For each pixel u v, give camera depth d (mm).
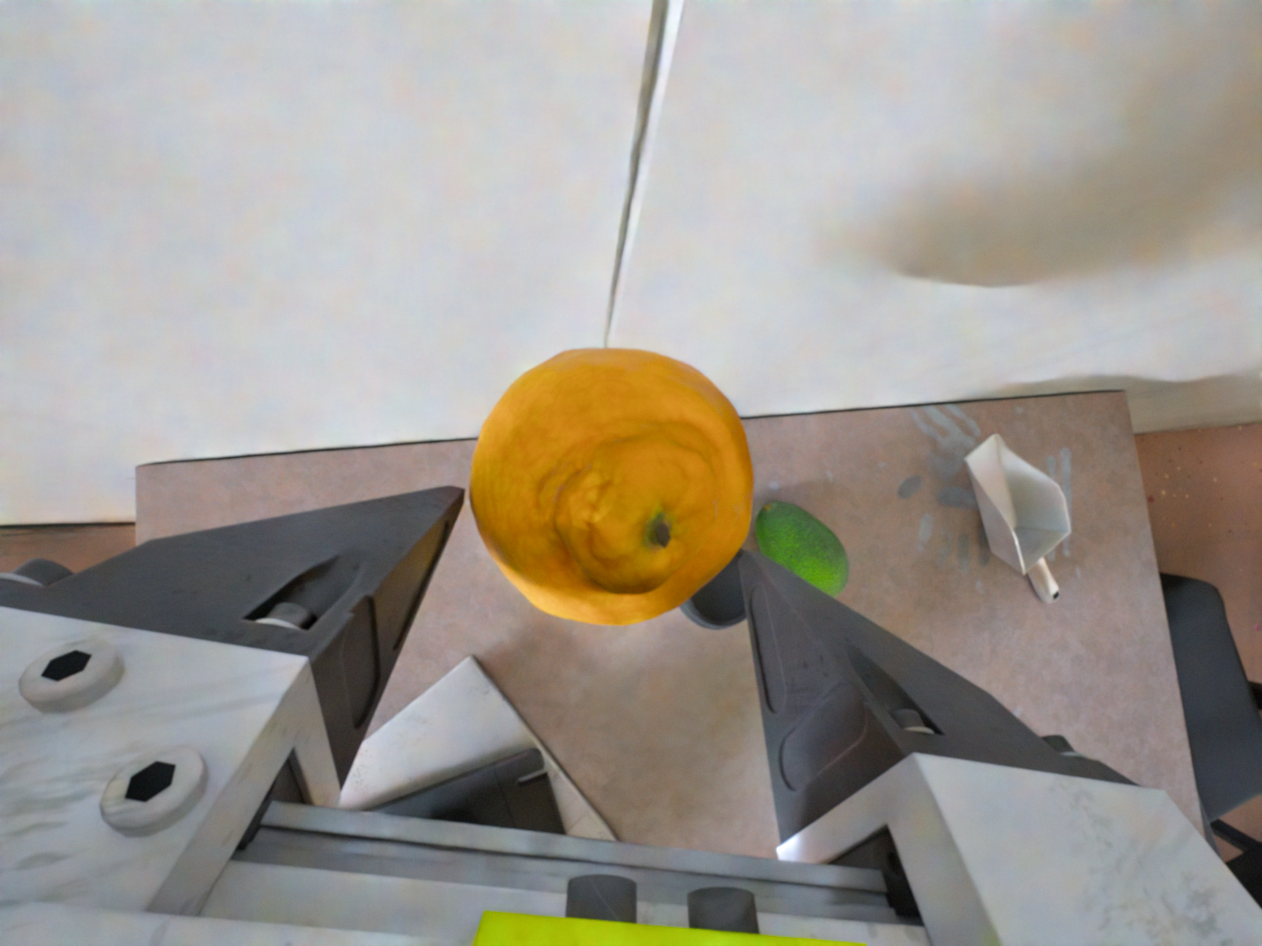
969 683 84
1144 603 486
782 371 300
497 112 89
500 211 117
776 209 128
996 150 112
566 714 413
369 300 156
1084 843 56
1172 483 1567
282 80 78
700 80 86
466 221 120
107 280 130
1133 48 87
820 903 57
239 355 191
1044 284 198
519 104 87
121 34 69
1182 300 235
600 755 413
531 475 85
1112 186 131
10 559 1174
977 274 182
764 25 77
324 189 104
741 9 74
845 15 76
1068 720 464
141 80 76
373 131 90
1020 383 422
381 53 75
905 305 207
